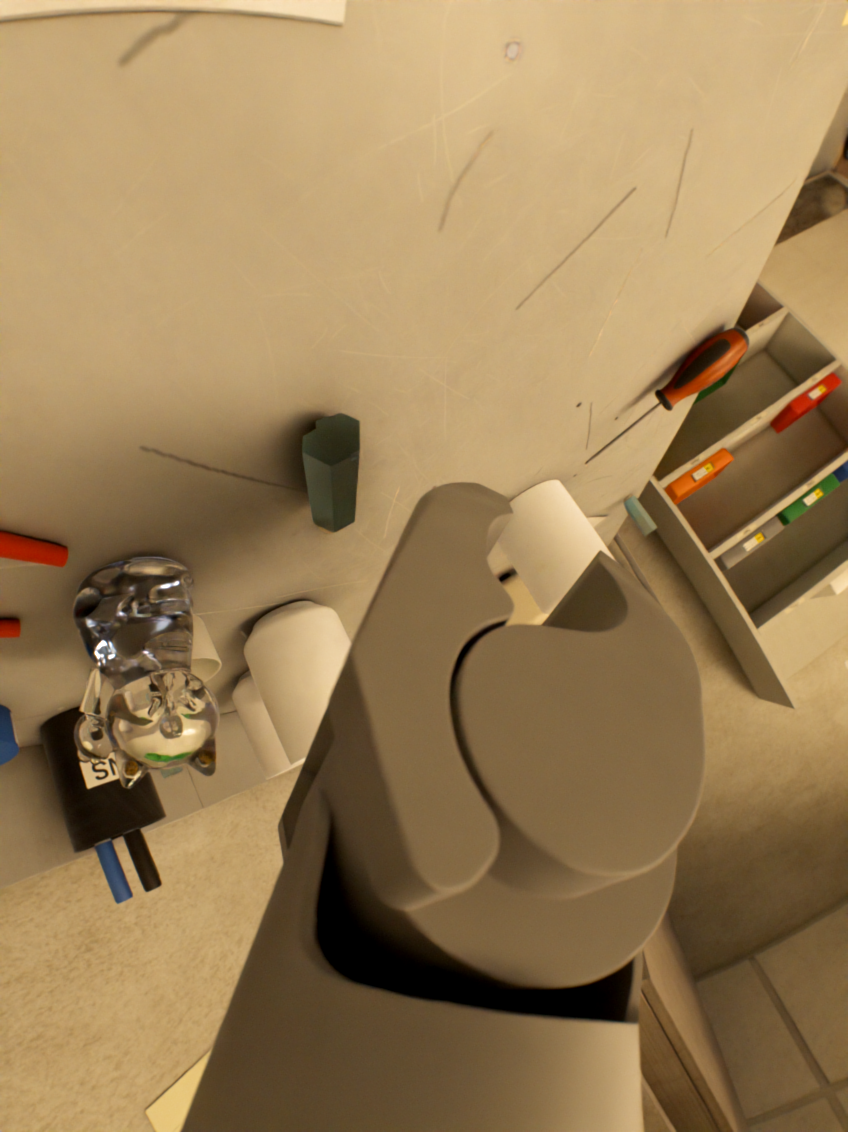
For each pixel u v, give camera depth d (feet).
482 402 0.601
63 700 0.728
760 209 0.418
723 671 3.824
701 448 4.175
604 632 0.255
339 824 0.173
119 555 0.477
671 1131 0.943
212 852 1.199
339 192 0.247
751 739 3.605
